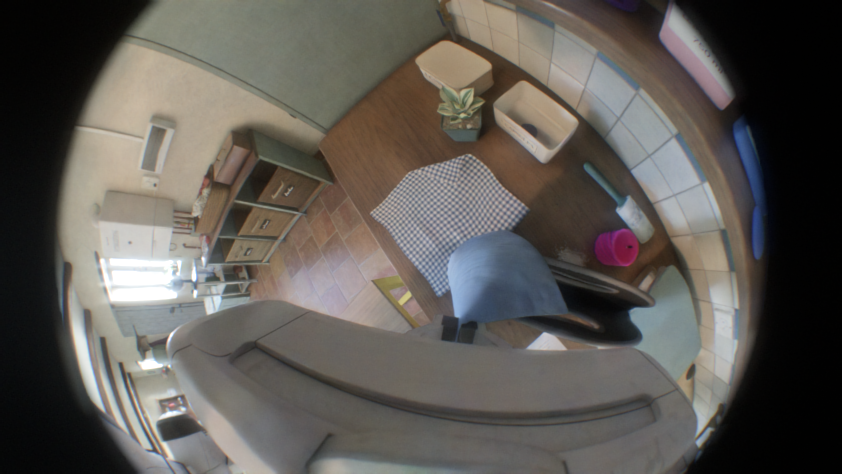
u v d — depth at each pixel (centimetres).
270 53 32.9
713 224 11.5
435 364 6.7
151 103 40.9
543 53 32.0
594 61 21.6
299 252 193.7
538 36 28.2
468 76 43.3
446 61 45.5
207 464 9.7
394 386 5.5
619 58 7.0
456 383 5.7
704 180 11.3
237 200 123.9
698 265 18.7
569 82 33.0
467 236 49.3
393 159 57.5
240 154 103.0
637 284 31.1
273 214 162.8
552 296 13.1
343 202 175.8
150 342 160.4
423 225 53.2
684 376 21.1
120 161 40.1
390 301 70.5
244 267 215.2
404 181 55.8
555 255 41.8
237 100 91.7
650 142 22.0
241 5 15.9
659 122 16.7
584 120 38.5
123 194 53.6
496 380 5.8
